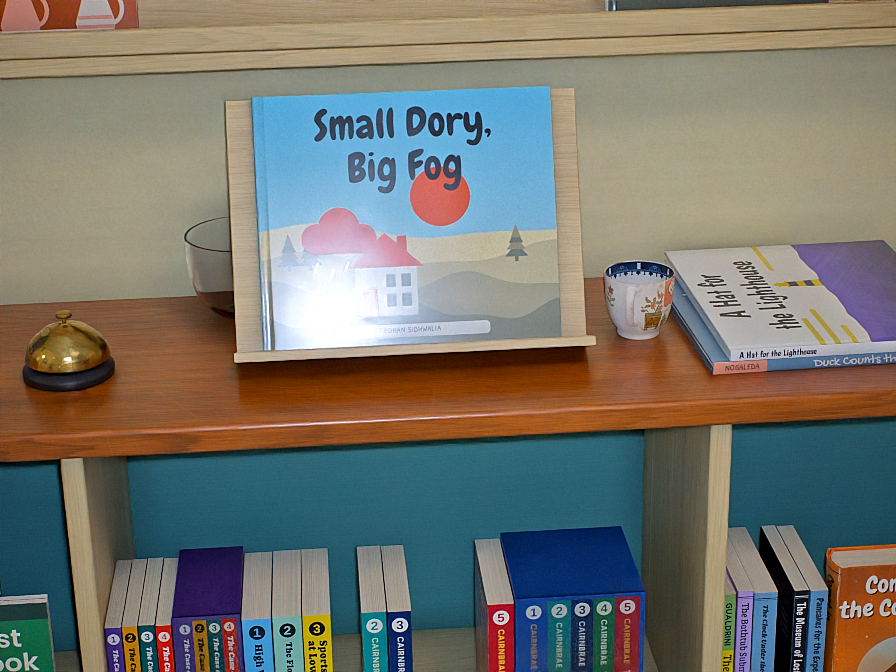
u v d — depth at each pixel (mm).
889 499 2009
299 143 1676
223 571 1737
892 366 1649
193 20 1763
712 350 1662
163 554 1961
